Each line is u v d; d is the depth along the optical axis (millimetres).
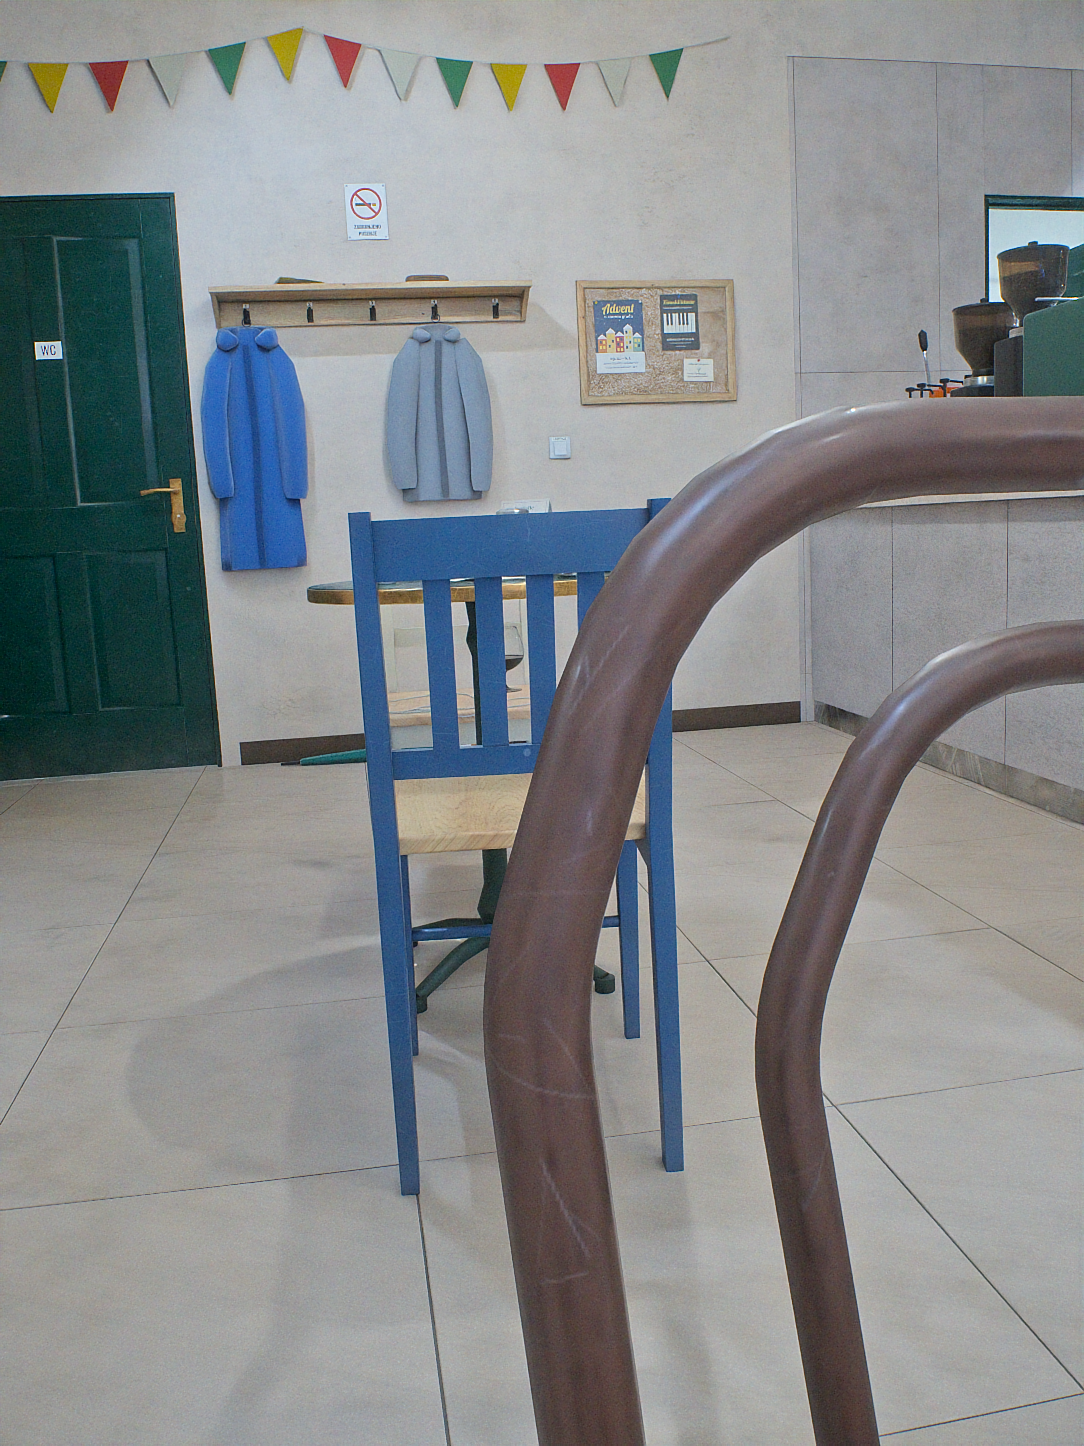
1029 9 4564
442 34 4210
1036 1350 1148
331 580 4442
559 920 276
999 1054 1800
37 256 4095
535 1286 276
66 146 4054
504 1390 1136
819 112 4487
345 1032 2007
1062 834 3000
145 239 4148
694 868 2869
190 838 3397
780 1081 296
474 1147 1609
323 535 4412
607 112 4352
